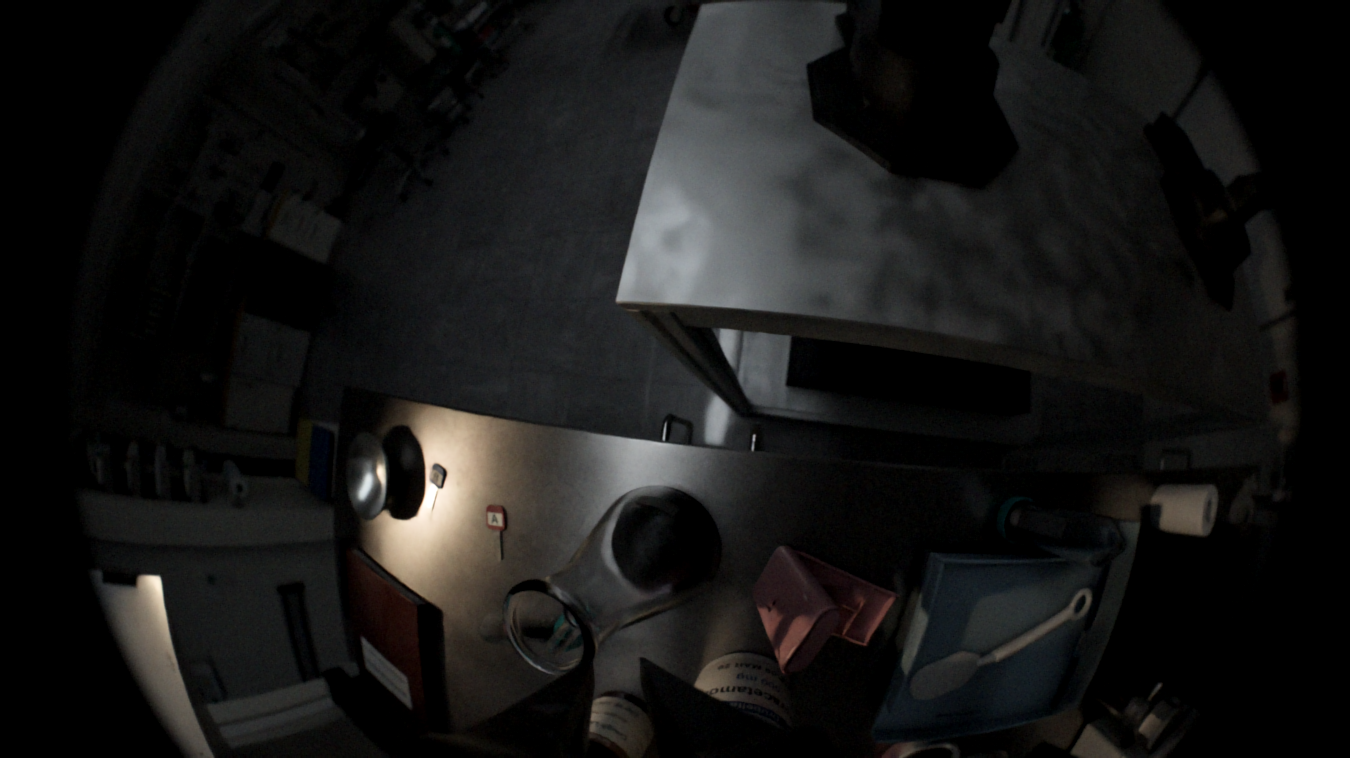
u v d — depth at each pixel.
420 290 1.681
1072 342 0.179
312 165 1.973
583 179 1.512
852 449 1.064
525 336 1.425
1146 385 0.156
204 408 1.307
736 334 1.215
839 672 0.203
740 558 0.237
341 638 0.939
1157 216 0.145
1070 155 0.189
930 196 0.225
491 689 0.262
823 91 0.254
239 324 1.353
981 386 0.771
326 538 0.945
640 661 0.094
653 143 1.456
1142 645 0.096
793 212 0.250
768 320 0.262
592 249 1.419
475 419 0.311
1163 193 0.138
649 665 0.090
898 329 0.220
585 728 0.071
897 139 0.230
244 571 0.580
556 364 1.364
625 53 1.679
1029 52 0.209
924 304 0.216
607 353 1.318
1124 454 0.323
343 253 2.123
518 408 1.375
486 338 1.481
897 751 0.161
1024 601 0.159
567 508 0.274
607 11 1.894
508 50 2.115
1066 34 0.463
